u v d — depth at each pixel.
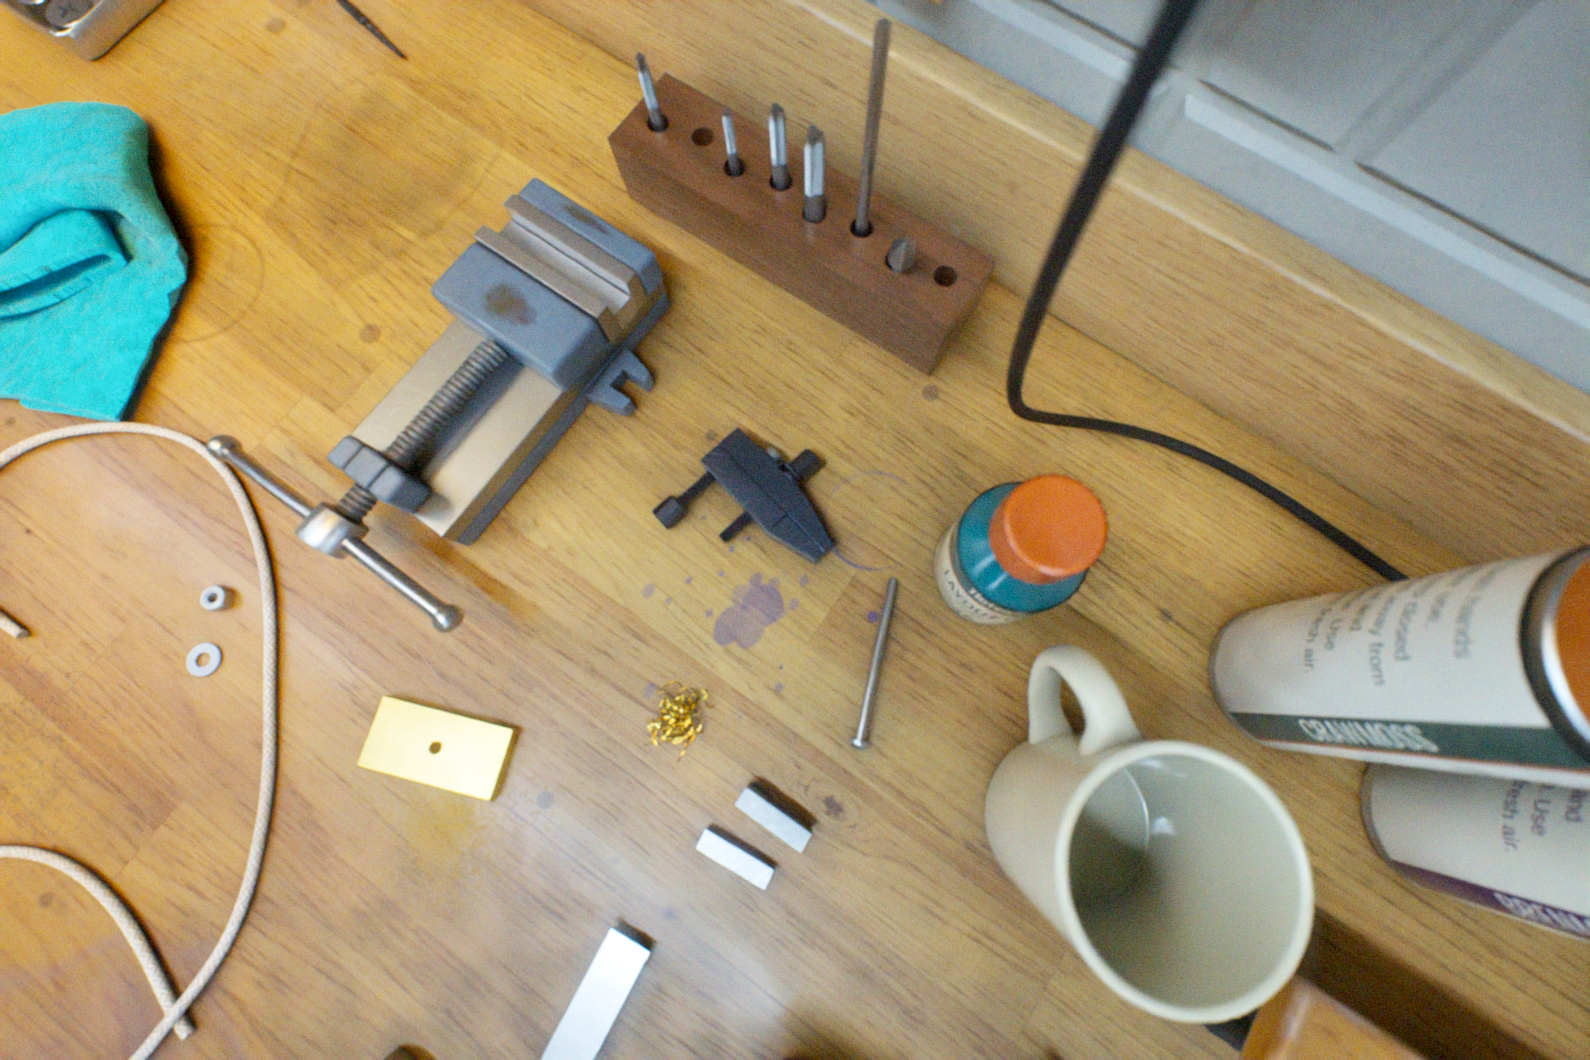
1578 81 0.178
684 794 0.292
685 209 0.337
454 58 0.384
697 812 0.290
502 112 0.375
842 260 0.308
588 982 0.268
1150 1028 0.271
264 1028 0.271
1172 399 0.336
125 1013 0.272
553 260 0.309
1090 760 0.214
